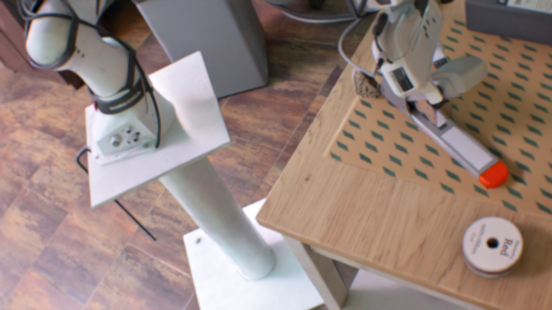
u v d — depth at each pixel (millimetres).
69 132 2557
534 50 804
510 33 824
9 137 2721
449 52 859
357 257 693
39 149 2559
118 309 1830
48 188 2354
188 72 1263
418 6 611
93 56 948
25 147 2612
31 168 2488
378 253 684
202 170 1302
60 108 2714
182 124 1156
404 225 697
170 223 1998
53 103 2768
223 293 1730
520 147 708
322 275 917
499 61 813
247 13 2186
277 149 2055
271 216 774
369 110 837
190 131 1134
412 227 691
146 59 2718
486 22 835
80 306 1889
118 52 1007
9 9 2299
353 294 1057
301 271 1691
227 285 1744
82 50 908
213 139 1097
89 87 1077
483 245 620
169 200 2071
